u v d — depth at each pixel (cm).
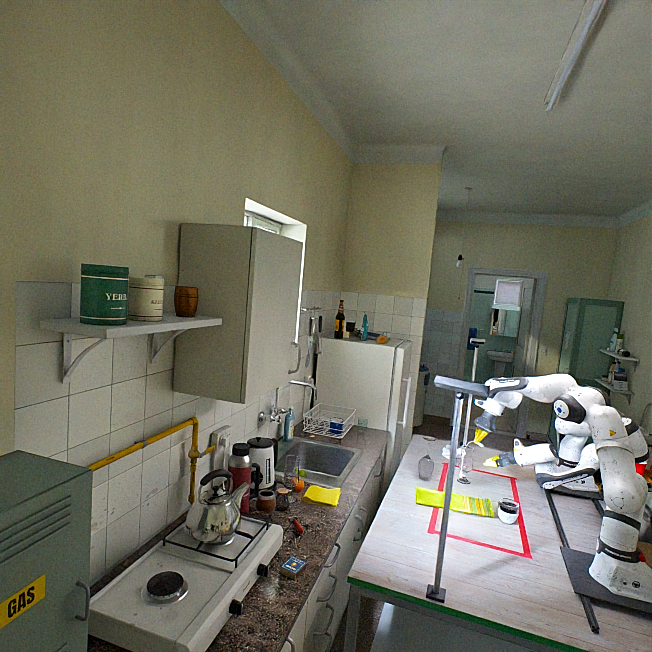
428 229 340.4
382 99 261.0
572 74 213.7
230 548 141.6
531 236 567.1
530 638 133.6
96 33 111.6
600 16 169.2
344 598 222.7
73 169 109.7
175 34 139.4
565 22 174.7
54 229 106.6
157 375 150.3
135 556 145.5
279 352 173.4
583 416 160.4
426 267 343.1
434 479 236.8
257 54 189.8
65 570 93.3
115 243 125.6
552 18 172.9
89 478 96.7
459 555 169.8
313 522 175.4
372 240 354.1
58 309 110.3
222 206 177.1
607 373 498.1
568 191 436.4
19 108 95.3
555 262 561.1
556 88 215.6
